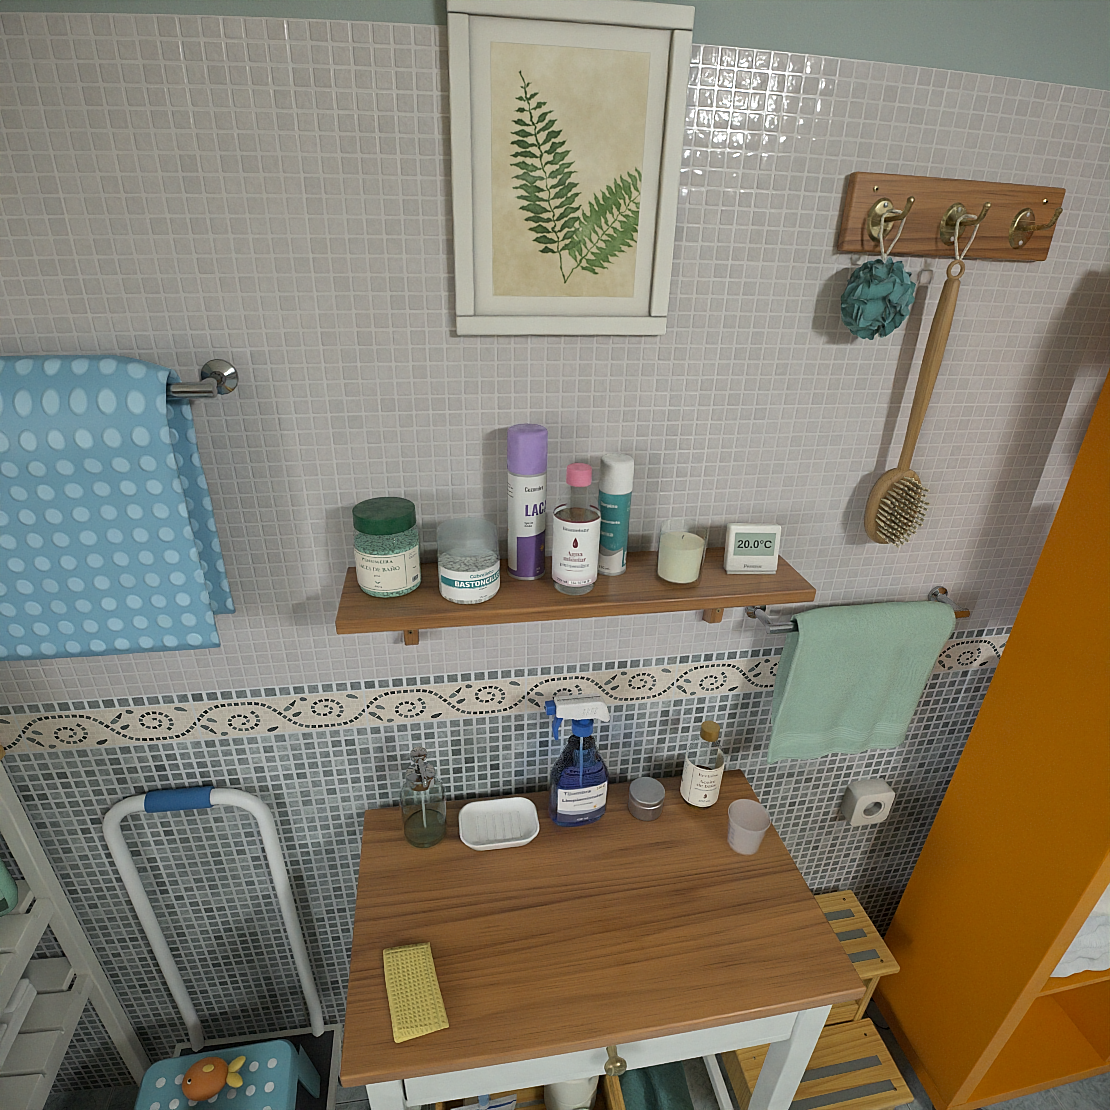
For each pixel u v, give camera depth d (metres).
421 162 0.704
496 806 1.063
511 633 0.990
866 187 0.773
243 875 1.123
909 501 0.944
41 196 0.659
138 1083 1.283
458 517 0.894
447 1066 0.738
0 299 0.693
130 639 0.772
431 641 0.974
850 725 1.080
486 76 0.670
